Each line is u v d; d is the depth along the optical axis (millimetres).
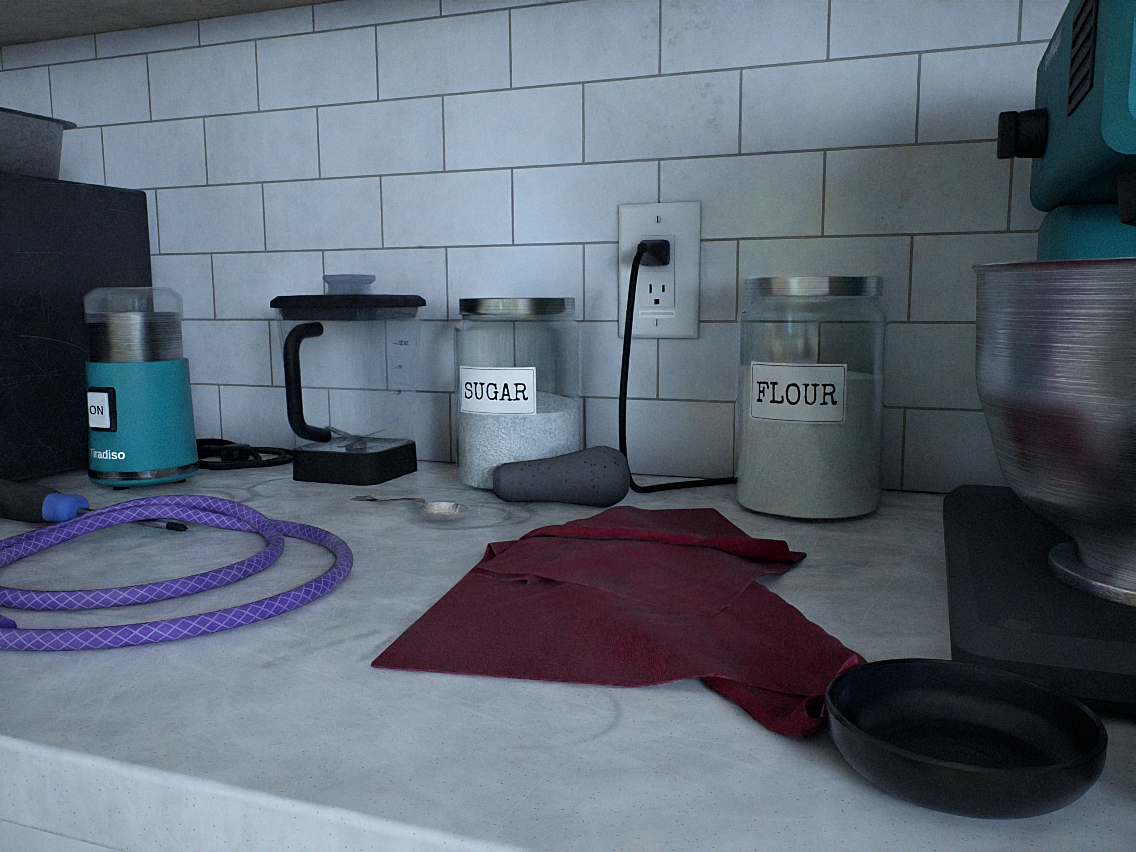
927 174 814
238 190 1066
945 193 811
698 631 492
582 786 346
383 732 390
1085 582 458
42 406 887
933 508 788
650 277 905
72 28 1086
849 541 685
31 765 381
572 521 695
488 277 971
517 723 397
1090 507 426
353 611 540
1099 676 388
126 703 419
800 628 481
